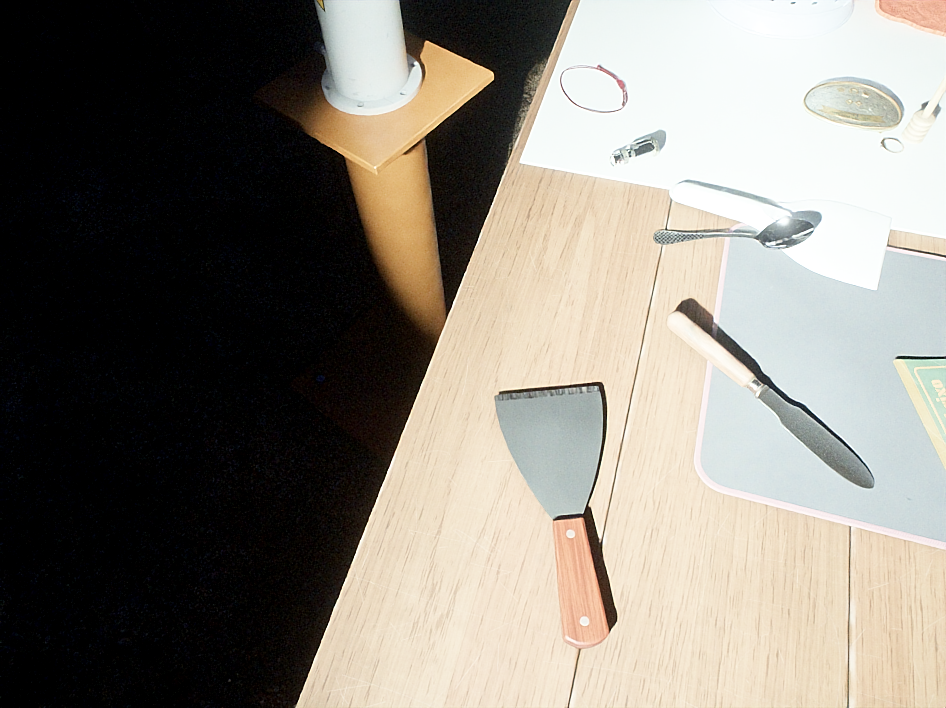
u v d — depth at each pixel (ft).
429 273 3.694
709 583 1.524
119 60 6.912
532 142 2.296
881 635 1.454
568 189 2.188
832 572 1.527
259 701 3.738
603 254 2.039
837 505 1.592
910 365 1.762
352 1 2.395
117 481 4.461
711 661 1.439
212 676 3.813
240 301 5.216
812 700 1.394
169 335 5.069
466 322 1.925
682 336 1.812
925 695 1.391
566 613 1.459
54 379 4.899
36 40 7.151
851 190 2.127
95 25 7.259
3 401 4.816
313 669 1.458
